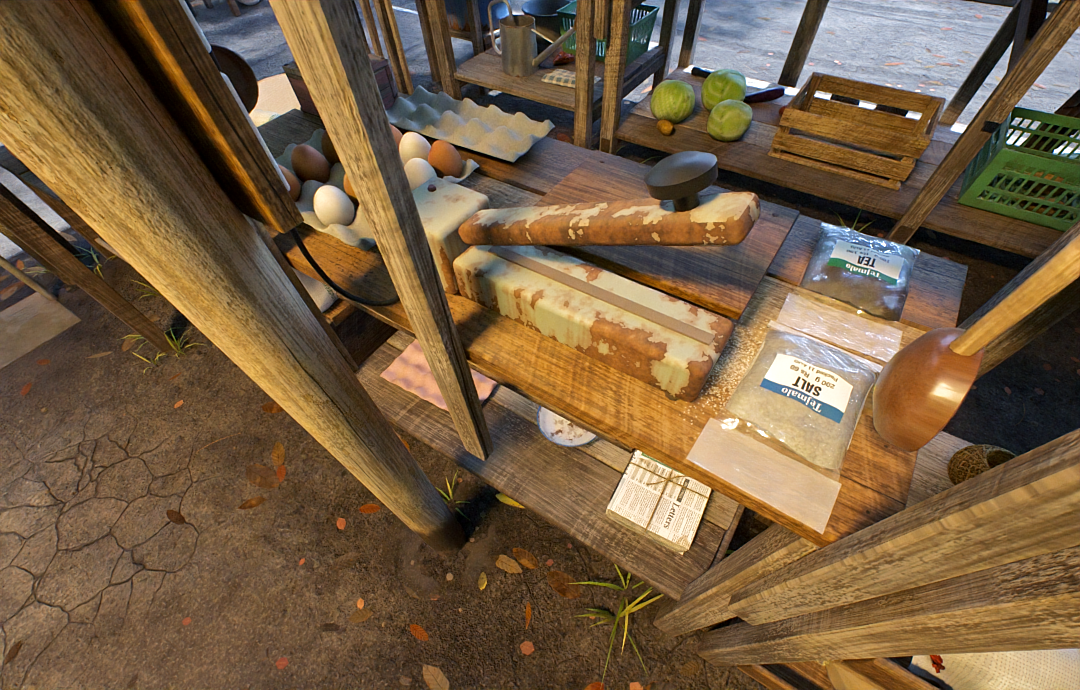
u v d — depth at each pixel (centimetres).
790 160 168.6
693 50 213.9
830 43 278.0
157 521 115.3
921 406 24.5
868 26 292.2
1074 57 259.1
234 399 136.3
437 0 182.6
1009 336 49.8
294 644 98.9
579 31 160.2
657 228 30.4
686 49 213.0
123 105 25.0
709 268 43.0
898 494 36.1
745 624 75.3
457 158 59.1
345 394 50.6
